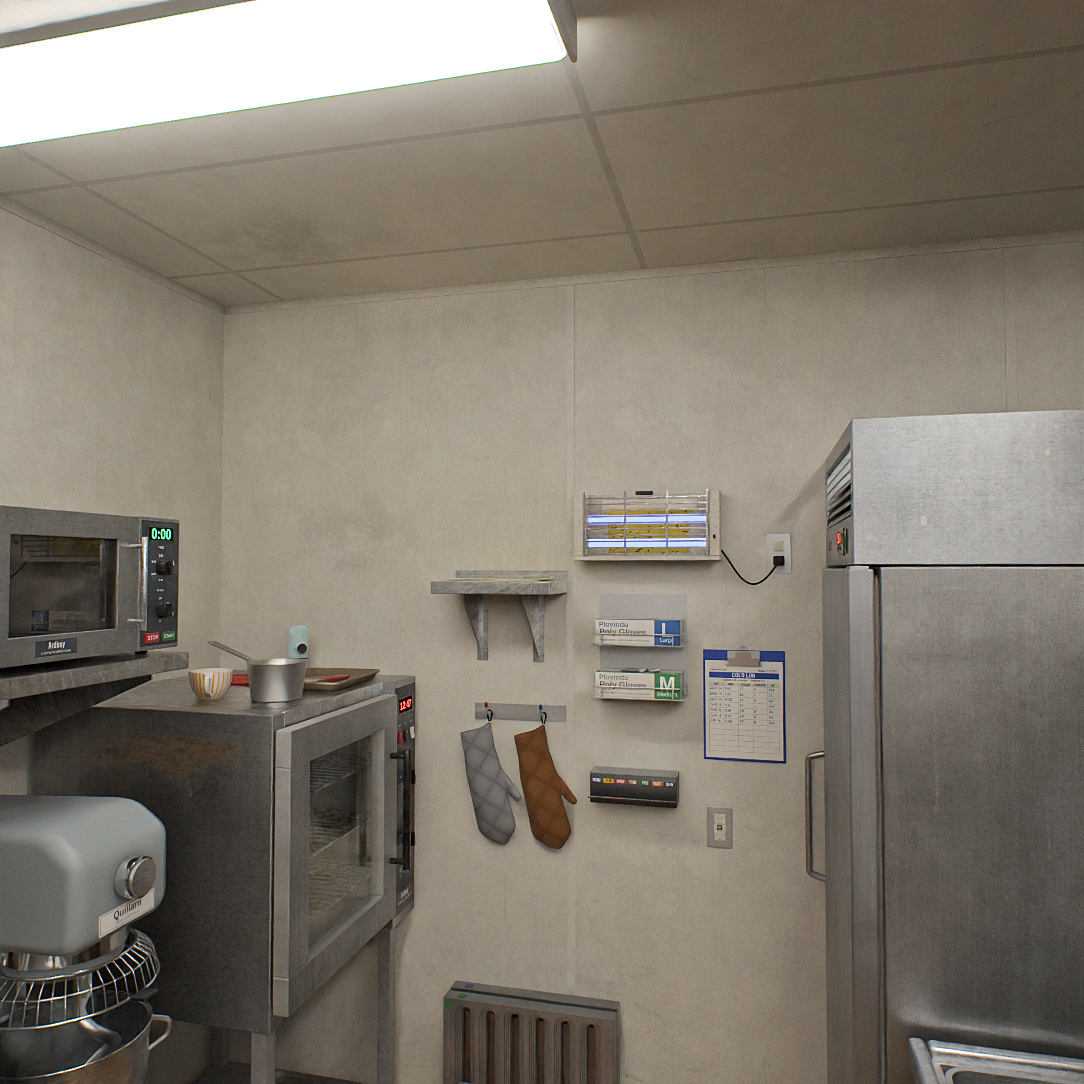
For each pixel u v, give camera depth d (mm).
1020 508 1639
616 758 2540
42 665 1713
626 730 2535
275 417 2868
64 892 1546
